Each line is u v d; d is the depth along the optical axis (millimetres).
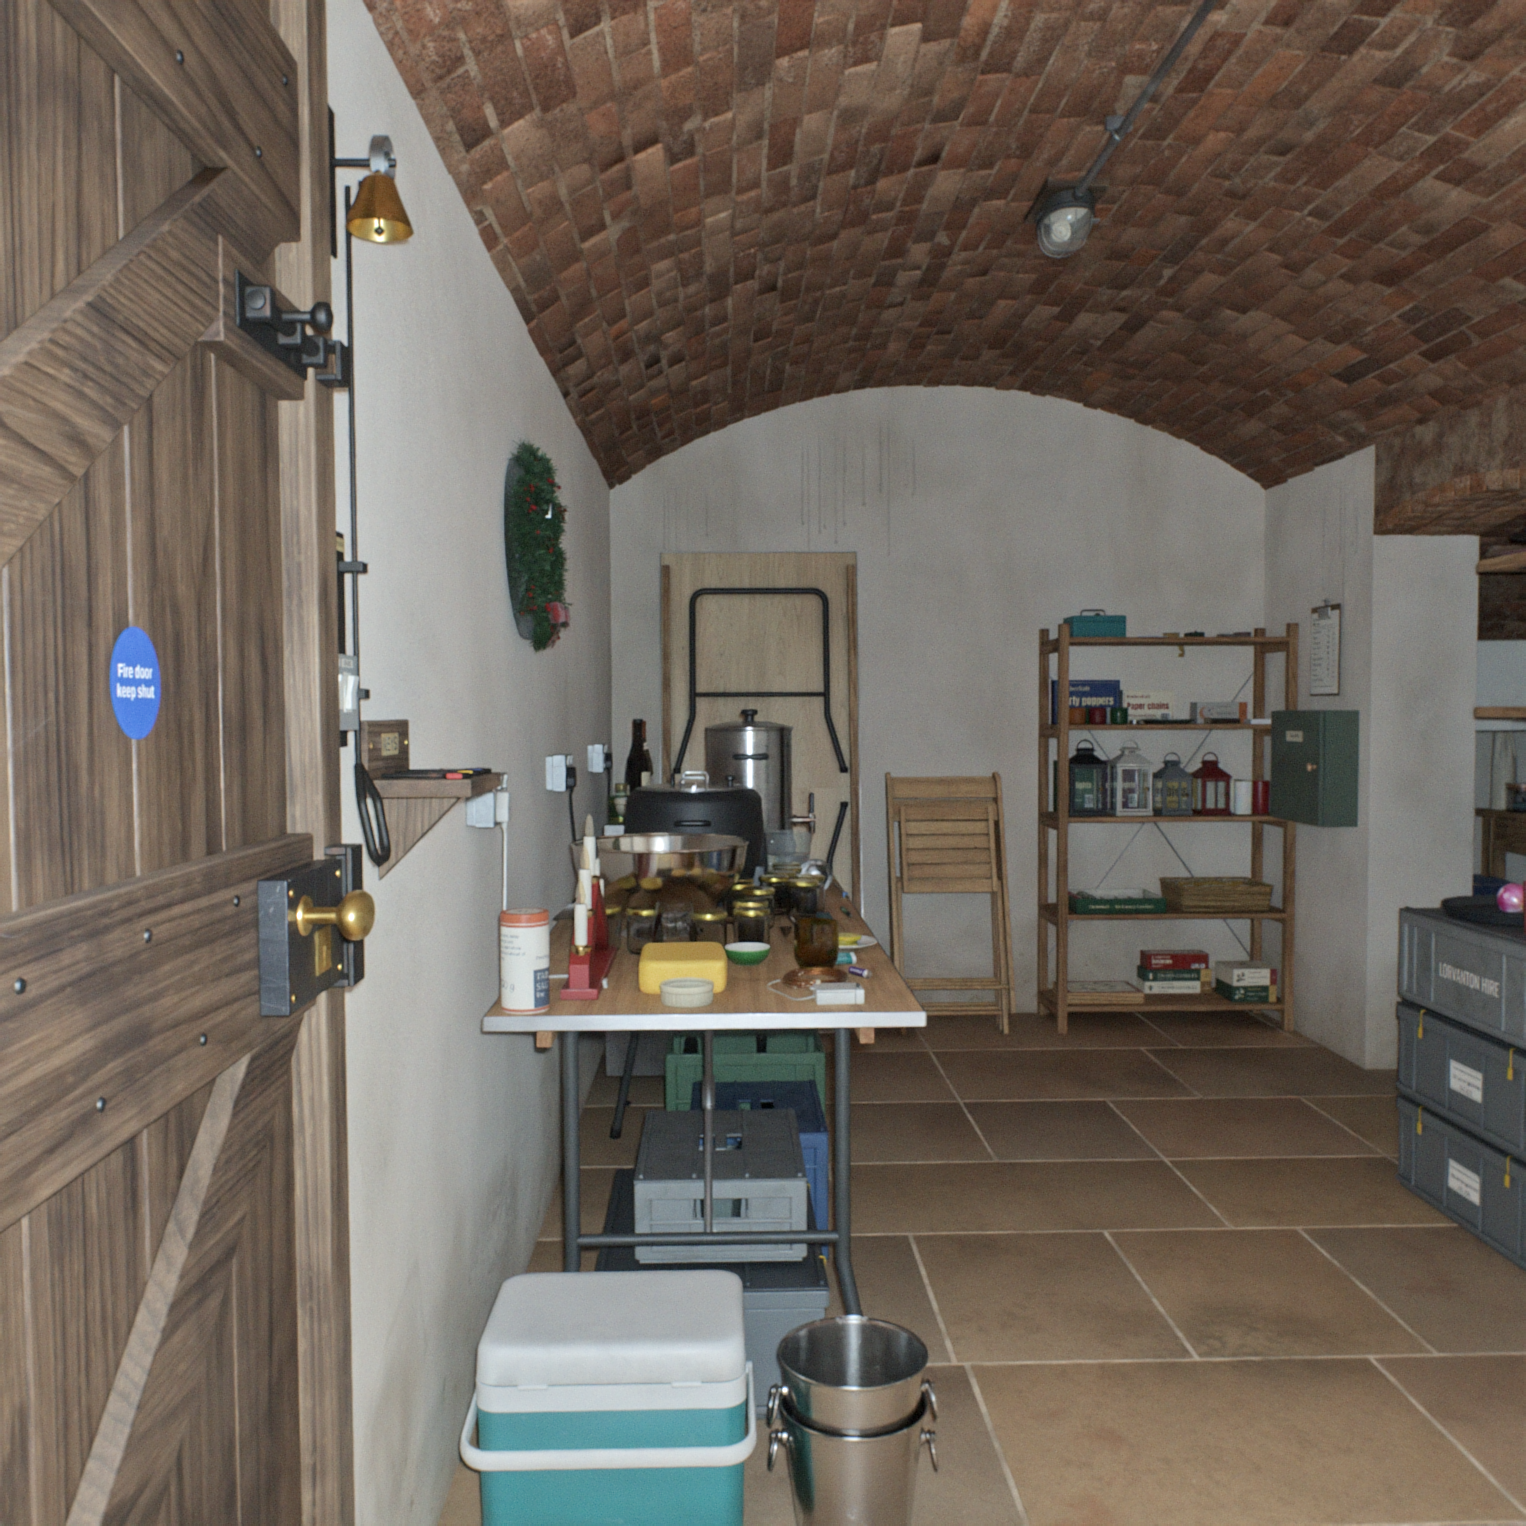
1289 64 2551
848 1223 2153
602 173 2431
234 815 1079
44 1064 728
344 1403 1275
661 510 5098
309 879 1120
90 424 790
